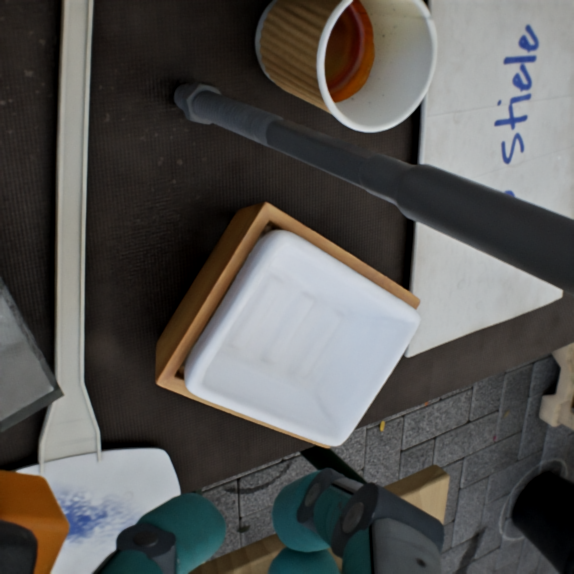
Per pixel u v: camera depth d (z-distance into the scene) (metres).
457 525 2.098
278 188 0.390
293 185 0.394
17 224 0.326
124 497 0.404
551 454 2.224
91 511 0.395
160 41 0.328
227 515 1.608
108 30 0.314
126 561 0.191
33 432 0.368
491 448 2.037
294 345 0.405
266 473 1.621
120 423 0.393
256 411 0.371
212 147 0.361
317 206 0.407
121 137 0.336
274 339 0.394
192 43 0.336
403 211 0.218
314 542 0.199
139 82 0.330
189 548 0.207
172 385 0.355
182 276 0.380
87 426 0.375
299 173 0.393
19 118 0.309
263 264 0.340
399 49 0.342
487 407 1.954
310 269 0.369
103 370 0.376
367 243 0.435
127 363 0.382
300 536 0.201
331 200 0.410
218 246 0.374
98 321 0.364
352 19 0.352
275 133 0.274
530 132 0.465
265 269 0.342
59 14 0.301
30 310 0.344
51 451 0.370
